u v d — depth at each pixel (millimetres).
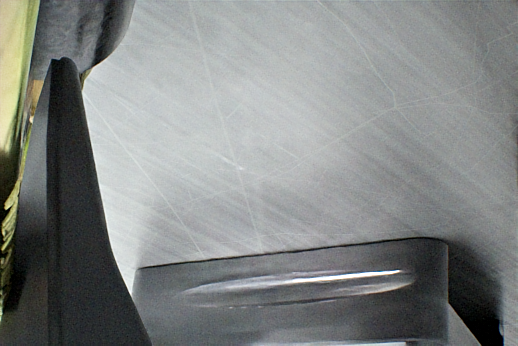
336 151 187
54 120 99
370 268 223
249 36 156
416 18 144
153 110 183
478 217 205
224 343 237
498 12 139
